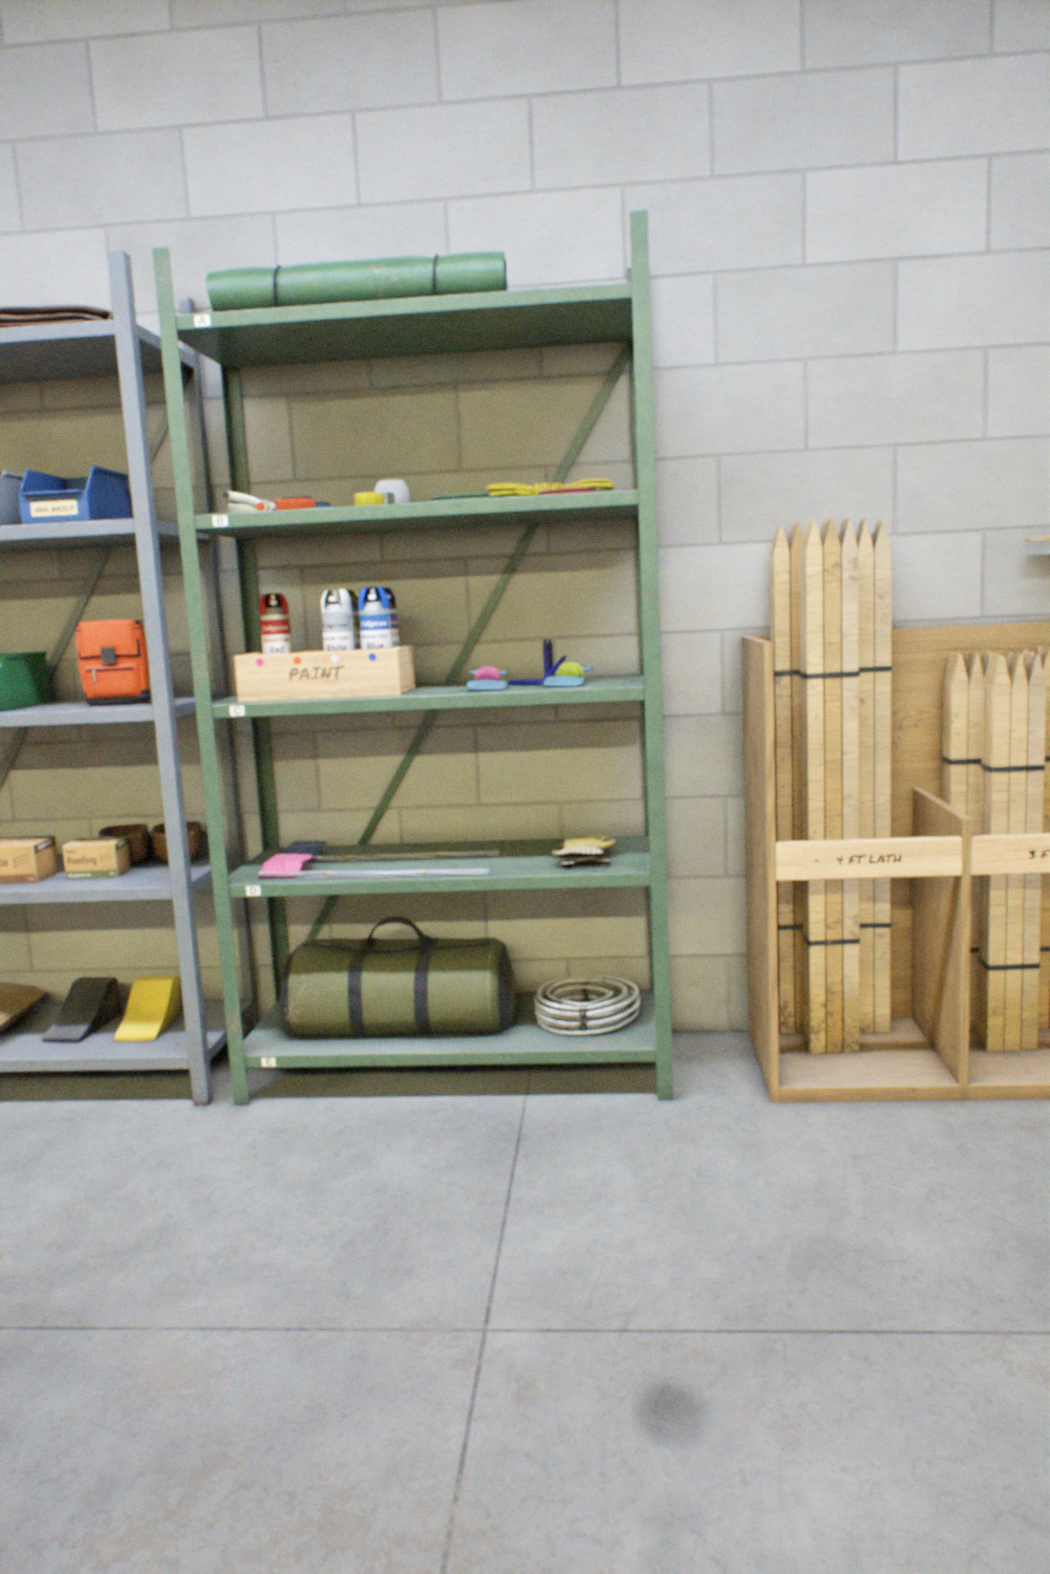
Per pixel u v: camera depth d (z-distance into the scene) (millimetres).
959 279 2579
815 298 2609
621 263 2629
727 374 2651
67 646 2880
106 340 2400
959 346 2602
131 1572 1347
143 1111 2611
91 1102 2674
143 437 2390
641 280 2256
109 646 2562
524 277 2650
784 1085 2499
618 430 2690
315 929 2946
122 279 2333
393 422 2727
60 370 2661
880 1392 1585
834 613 2495
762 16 2522
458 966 2629
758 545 2709
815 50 2525
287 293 2353
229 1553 1367
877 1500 1399
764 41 2529
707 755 2800
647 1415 1563
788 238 2592
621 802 2836
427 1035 2667
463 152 2616
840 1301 1791
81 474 2805
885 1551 1324
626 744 2811
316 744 2872
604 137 2587
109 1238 2080
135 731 2903
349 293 2346
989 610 2692
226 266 2698
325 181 2649
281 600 2628
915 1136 2313
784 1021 2789
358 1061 2579
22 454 2809
